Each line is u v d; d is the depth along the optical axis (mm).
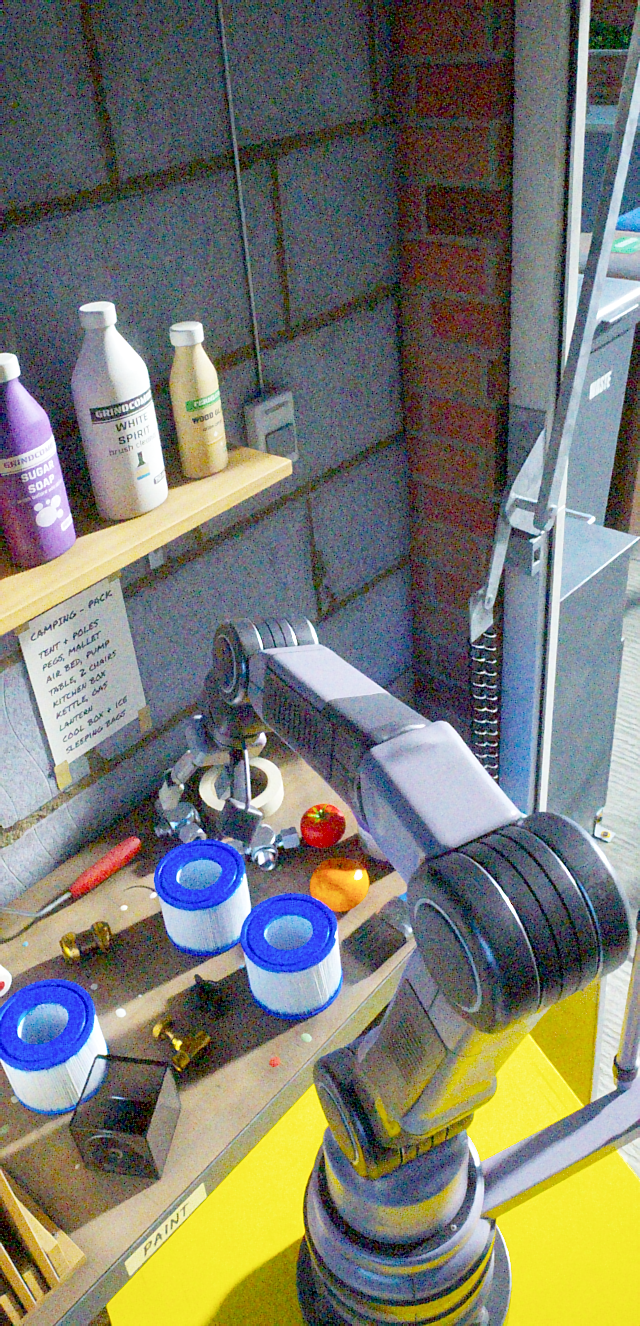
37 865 1282
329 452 1468
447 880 438
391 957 1138
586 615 2007
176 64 1059
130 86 1026
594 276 1313
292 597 1510
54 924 1217
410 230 1414
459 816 478
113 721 1302
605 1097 892
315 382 1396
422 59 1277
